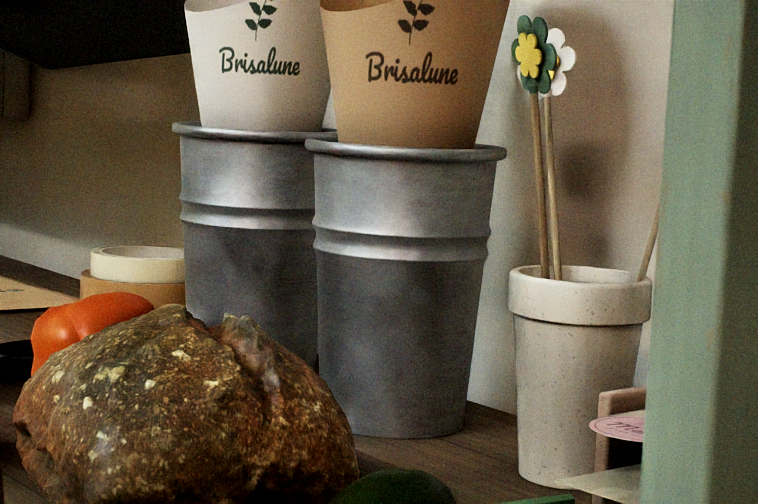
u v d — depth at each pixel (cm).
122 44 111.1
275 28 96.8
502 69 102.0
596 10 94.9
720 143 31.7
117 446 64.7
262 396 68.5
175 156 137.6
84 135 152.1
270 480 66.8
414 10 83.8
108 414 65.9
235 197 98.0
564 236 97.7
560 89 83.4
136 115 143.3
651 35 91.3
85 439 65.6
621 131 93.4
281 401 68.2
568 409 77.5
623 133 93.3
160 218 140.1
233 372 68.0
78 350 72.1
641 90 92.0
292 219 98.9
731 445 32.6
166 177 139.0
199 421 65.8
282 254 99.0
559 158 97.9
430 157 84.3
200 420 65.8
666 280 33.0
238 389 67.3
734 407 32.5
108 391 67.0
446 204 85.7
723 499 32.7
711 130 31.9
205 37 98.4
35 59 107.0
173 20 113.4
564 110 97.4
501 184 102.4
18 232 165.5
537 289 77.1
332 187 87.0
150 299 117.4
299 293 100.3
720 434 32.4
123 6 110.8
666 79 90.4
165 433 65.1
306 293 100.8
